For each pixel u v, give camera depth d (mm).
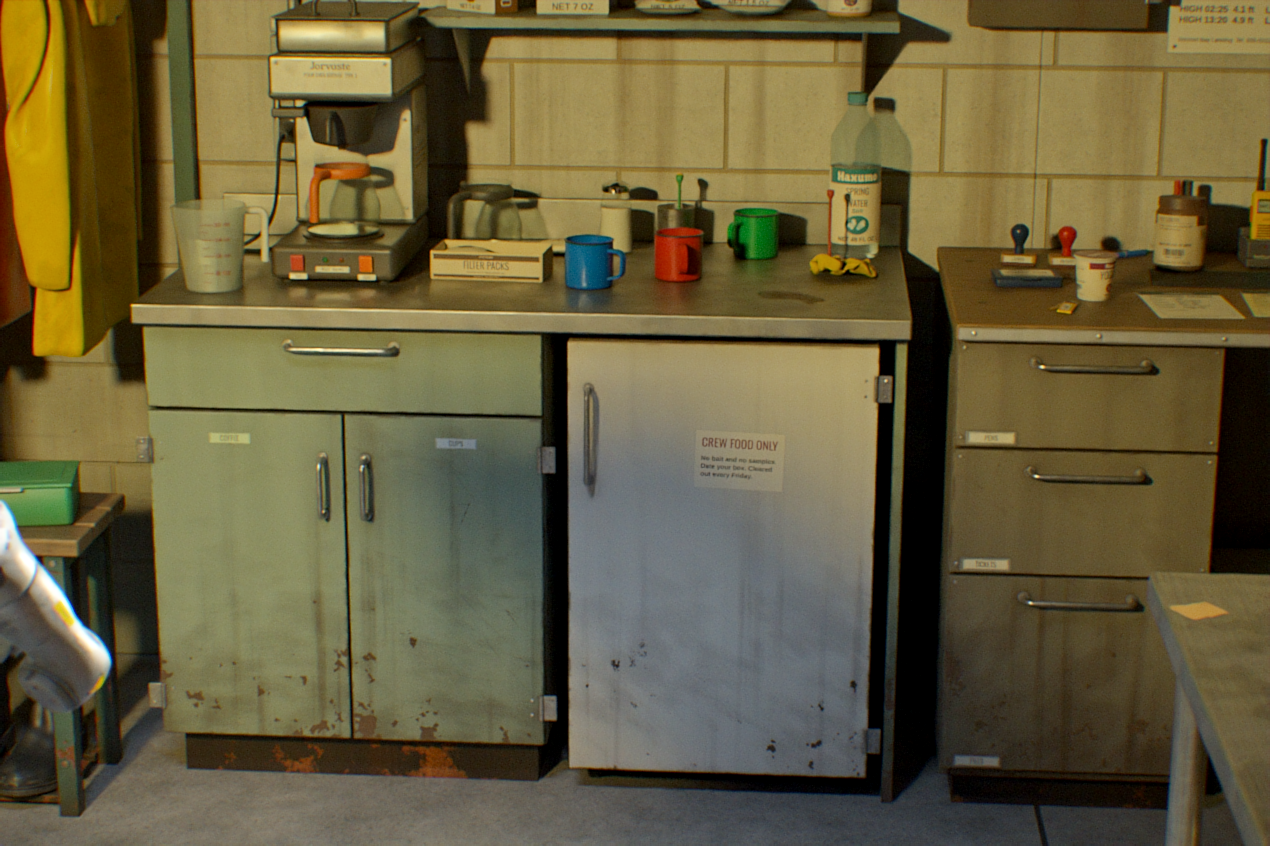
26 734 4134
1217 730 2158
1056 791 4095
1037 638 3965
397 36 4076
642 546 4015
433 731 4123
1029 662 3977
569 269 4046
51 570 3925
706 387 3935
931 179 4427
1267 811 1983
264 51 4459
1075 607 3907
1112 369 3797
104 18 4142
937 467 4346
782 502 3976
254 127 4499
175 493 4045
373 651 4093
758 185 4455
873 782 4200
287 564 4063
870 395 3917
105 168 4379
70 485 3954
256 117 4493
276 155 4446
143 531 4728
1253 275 4178
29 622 2066
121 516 4724
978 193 4427
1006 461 3890
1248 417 4479
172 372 3989
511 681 4088
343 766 4217
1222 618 2448
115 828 3997
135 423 4671
